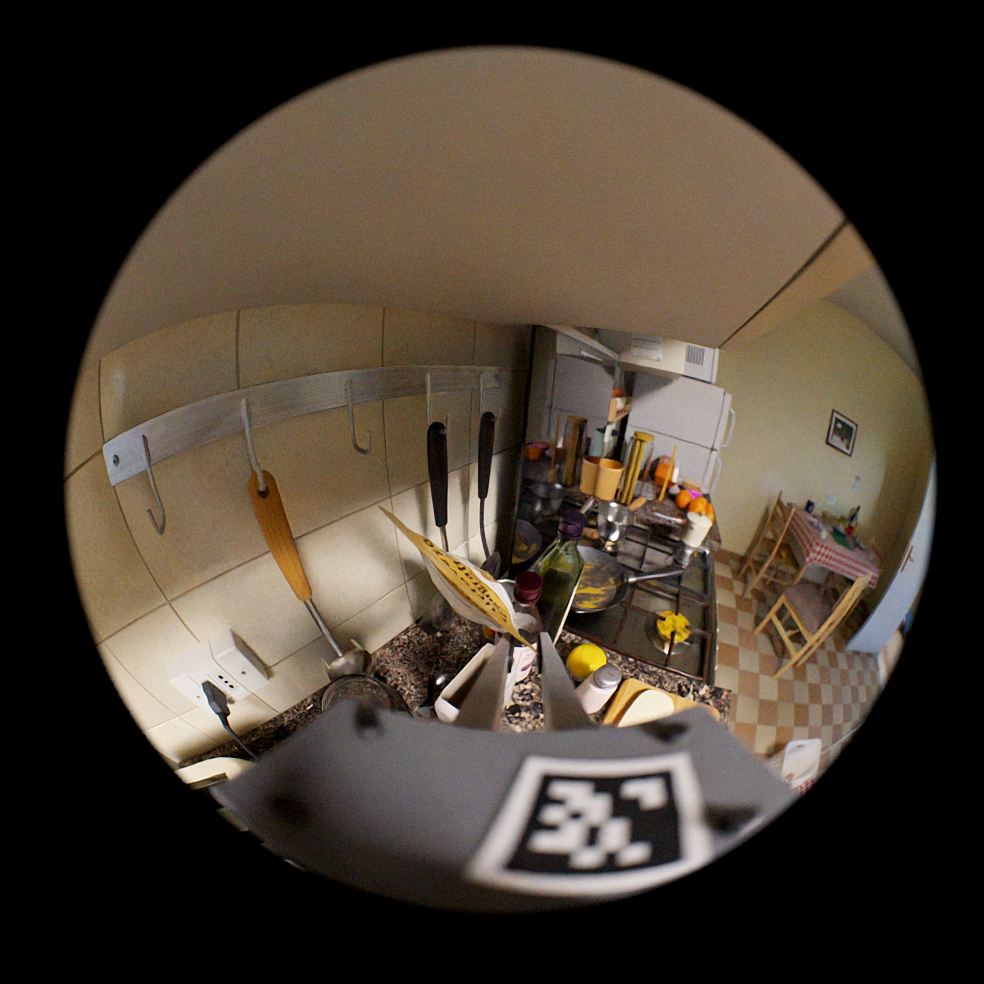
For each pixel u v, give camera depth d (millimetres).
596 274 117
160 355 61
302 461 208
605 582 613
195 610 115
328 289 135
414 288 167
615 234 68
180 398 91
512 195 52
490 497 513
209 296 62
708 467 1200
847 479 935
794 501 1412
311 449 213
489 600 169
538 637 136
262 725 156
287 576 165
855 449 814
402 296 188
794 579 1074
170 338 64
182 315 59
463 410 378
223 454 138
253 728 143
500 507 557
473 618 180
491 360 393
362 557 298
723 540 1960
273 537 149
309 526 229
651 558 755
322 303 167
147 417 65
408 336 262
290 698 212
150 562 74
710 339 181
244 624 166
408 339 263
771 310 69
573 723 55
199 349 93
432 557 146
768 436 1482
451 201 56
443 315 289
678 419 1234
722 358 1556
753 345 1332
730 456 1760
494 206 60
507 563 681
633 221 55
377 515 304
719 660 1033
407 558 368
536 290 168
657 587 615
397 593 367
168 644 72
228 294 75
